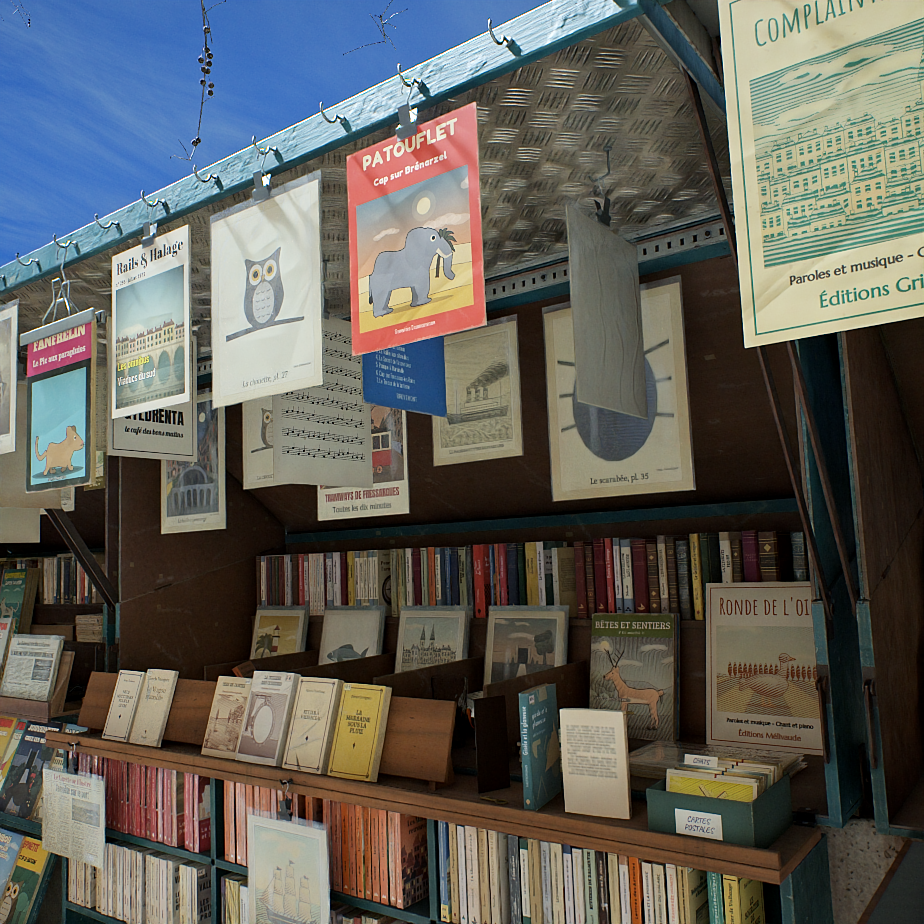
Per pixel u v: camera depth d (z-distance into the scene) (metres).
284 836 1.698
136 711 2.209
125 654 2.512
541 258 1.726
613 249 1.312
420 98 1.089
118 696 2.266
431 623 2.370
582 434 1.668
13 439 1.616
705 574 1.960
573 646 2.136
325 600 2.681
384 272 1.071
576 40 0.968
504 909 1.493
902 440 1.704
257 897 1.734
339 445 1.724
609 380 1.257
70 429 1.489
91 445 1.448
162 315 1.349
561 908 1.405
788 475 1.997
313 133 1.207
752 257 0.795
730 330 1.722
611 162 1.343
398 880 1.610
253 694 1.949
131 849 2.124
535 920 1.429
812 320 0.760
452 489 2.513
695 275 1.646
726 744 1.821
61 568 3.652
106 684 2.335
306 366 1.147
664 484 1.560
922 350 1.611
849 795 1.371
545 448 2.217
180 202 1.387
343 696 1.787
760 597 1.853
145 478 2.621
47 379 1.547
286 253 1.185
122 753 2.073
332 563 2.679
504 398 1.783
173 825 2.023
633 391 1.322
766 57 0.799
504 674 2.188
